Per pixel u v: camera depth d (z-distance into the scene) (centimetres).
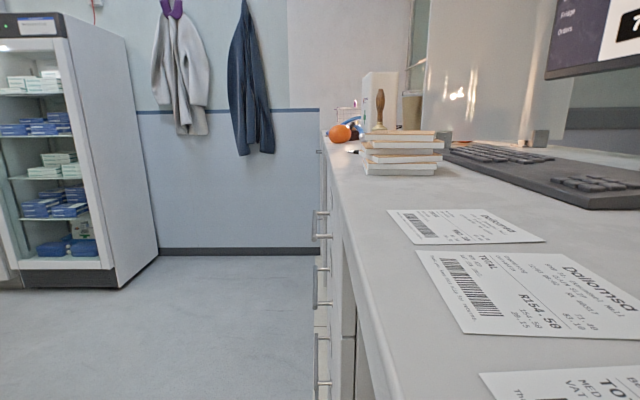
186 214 224.7
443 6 73.2
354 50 193.0
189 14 189.5
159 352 137.4
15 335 149.6
